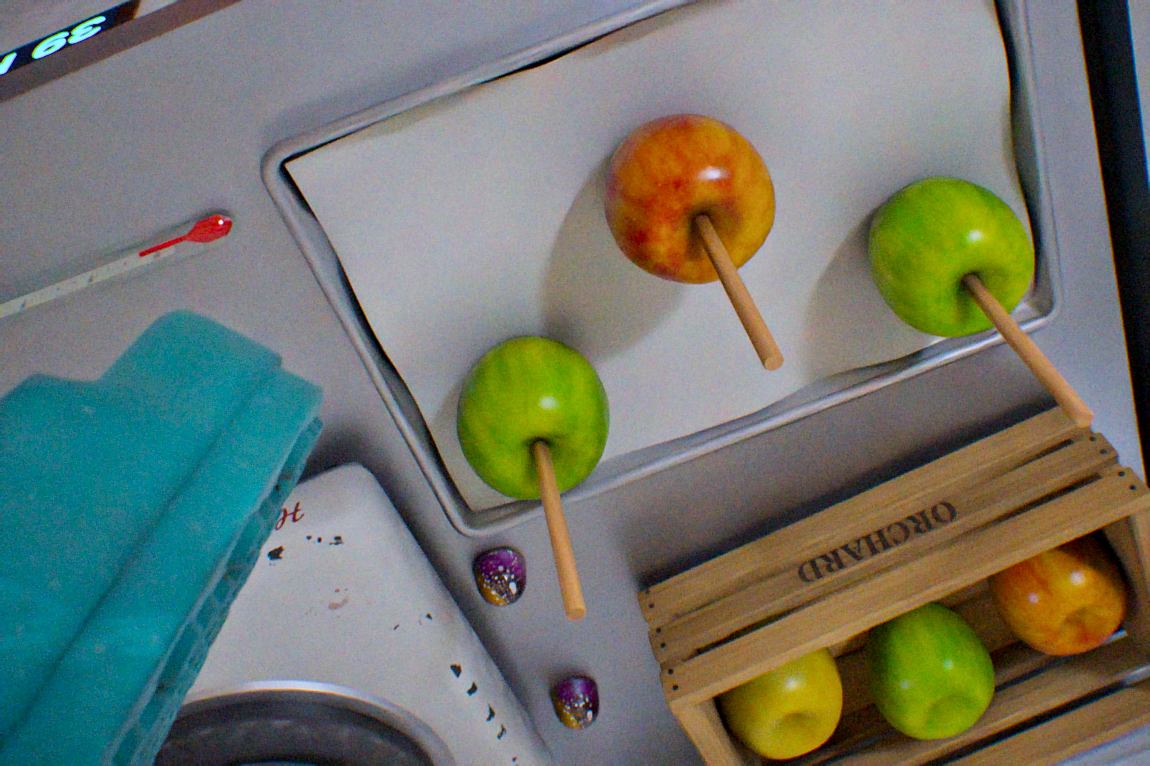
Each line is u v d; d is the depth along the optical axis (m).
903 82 0.558
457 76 0.503
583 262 0.577
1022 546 0.616
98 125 0.506
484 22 0.513
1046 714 0.767
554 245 0.570
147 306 0.553
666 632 0.664
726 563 0.684
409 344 0.576
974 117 0.569
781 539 0.682
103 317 0.552
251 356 0.068
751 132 0.558
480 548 0.664
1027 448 0.665
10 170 0.510
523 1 0.511
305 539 0.558
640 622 0.716
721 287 0.599
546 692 0.733
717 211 0.505
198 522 0.055
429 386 0.596
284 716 0.587
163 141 0.515
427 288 0.567
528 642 0.708
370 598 0.576
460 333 0.585
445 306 0.575
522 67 0.521
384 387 0.574
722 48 0.534
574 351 0.574
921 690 0.682
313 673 0.594
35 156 0.508
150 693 0.051
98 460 0.055
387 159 0.532
